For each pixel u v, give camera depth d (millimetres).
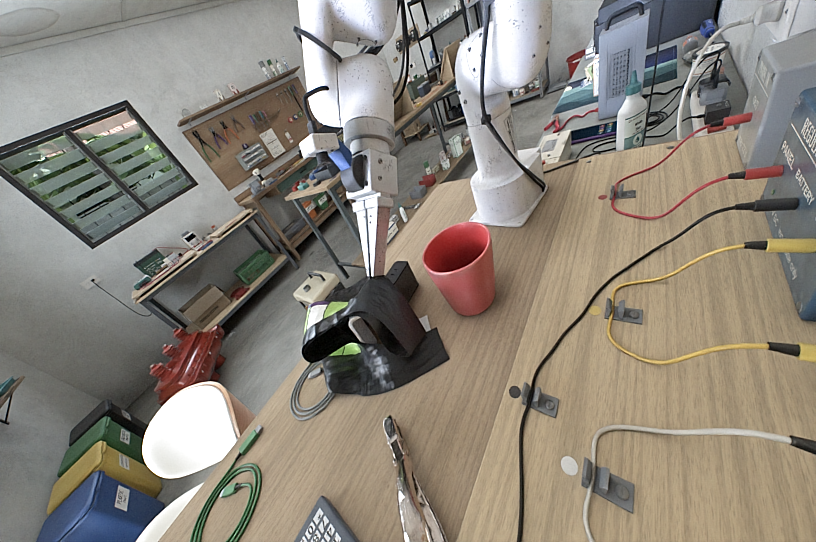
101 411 1871
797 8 390
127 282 2664
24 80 2143
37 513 1366
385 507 268
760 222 287
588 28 3345
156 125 2744
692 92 729
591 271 339
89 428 1794
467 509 228
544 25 304
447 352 366
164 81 2767
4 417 1678
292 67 3756
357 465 311
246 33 3299
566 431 235
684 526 172
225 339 2810
